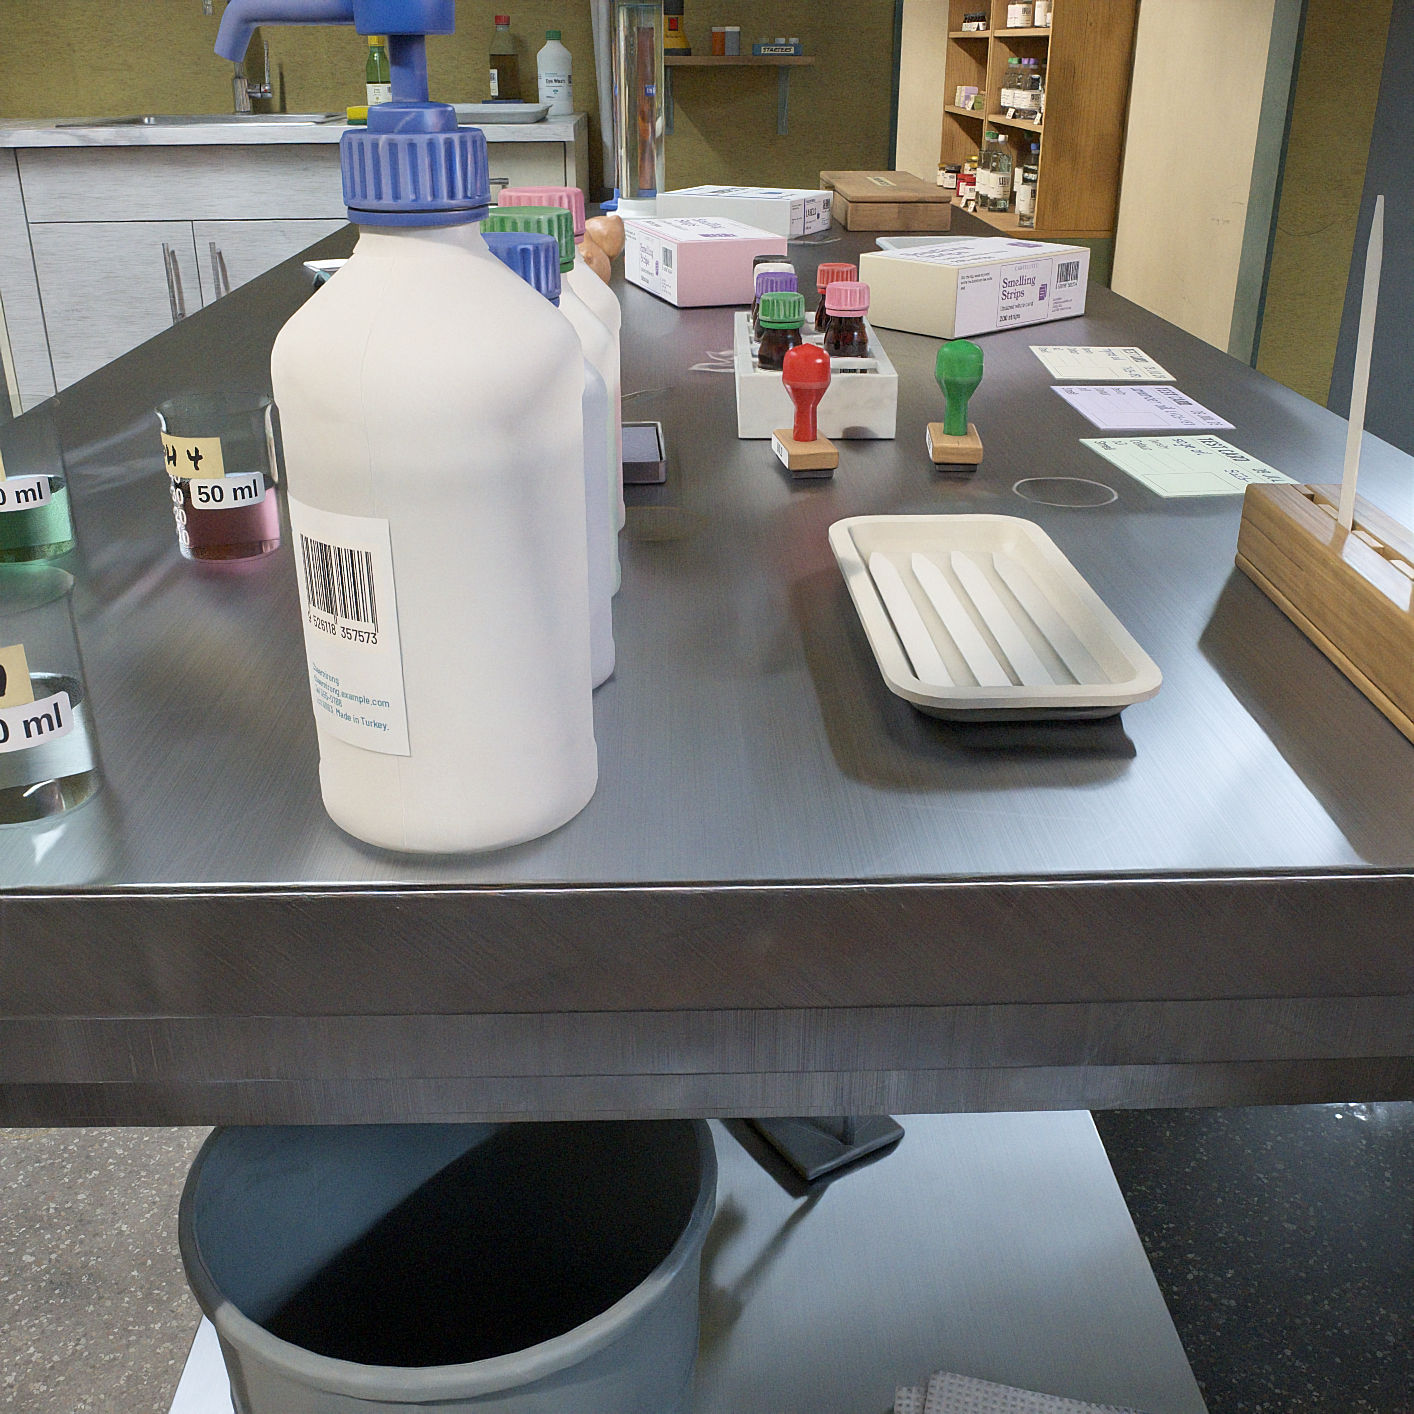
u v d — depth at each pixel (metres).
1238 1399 1.216
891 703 0.457
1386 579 0.462
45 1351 1.259
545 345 0.334
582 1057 0.427
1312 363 3.625
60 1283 1.330
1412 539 0.500
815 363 0.680
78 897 0.356
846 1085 0.539
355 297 0.327
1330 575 0.486
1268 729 0.440
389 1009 0.372
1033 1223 1.106
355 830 0.374
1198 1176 1.461
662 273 1.160
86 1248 1.370
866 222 1.603
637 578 0.563
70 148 2.815
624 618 0.524
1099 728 0.440
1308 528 0.511
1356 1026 0.431
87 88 3.281
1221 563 0.580
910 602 0.525
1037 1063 0.432
